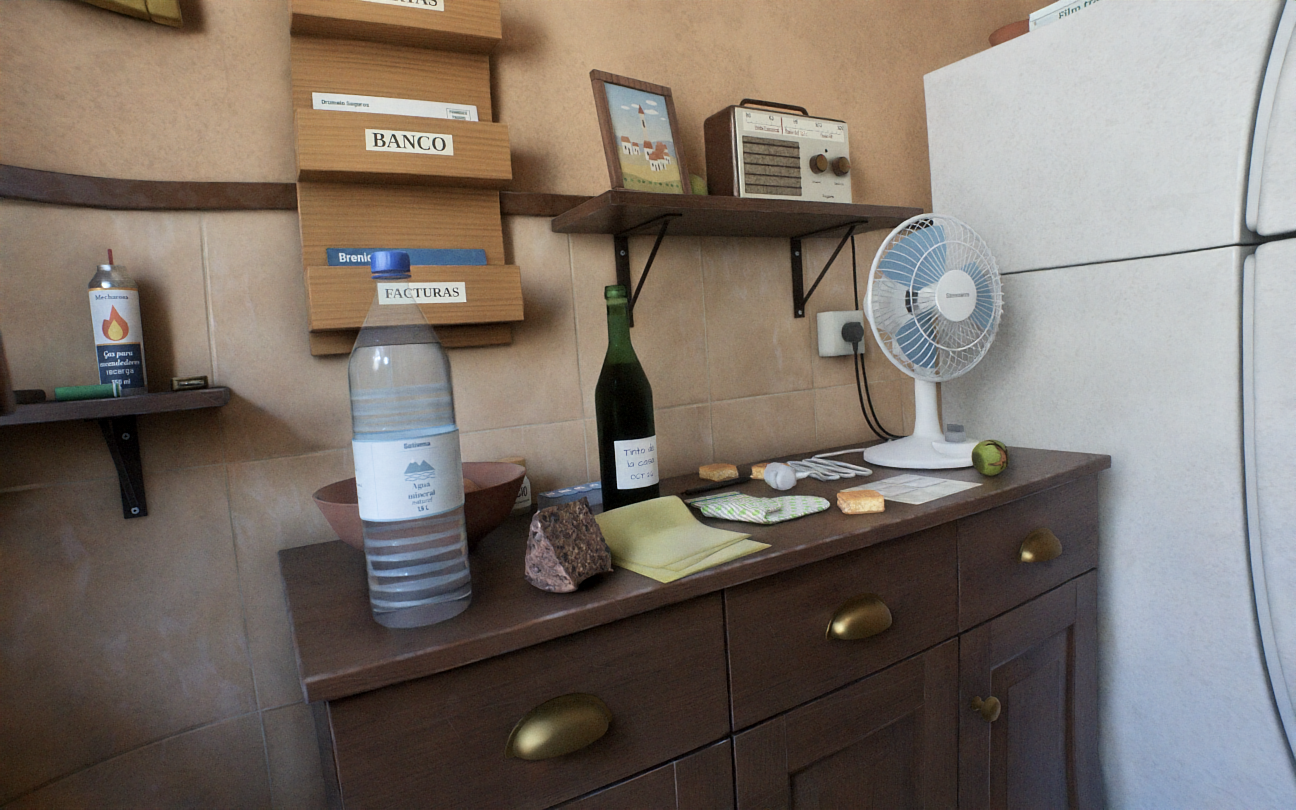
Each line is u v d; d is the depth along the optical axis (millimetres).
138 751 808
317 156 826
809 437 1346
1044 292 1247
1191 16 1022
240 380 858
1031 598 998
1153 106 1058
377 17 855
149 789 815
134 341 752
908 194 1477
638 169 999
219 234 841
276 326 878
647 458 866
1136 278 1103
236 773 857
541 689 604
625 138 994
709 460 1226
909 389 1489
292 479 891
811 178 1154
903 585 841
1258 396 984
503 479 882
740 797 720
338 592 689
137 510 795
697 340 1208
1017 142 1259
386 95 921
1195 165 1020
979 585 920
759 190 1097
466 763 570
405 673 530
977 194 1344
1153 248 1075
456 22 906
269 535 877
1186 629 1085
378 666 520
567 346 1083
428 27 888
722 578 683
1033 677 1002
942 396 1460
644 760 659
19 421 622
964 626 906
